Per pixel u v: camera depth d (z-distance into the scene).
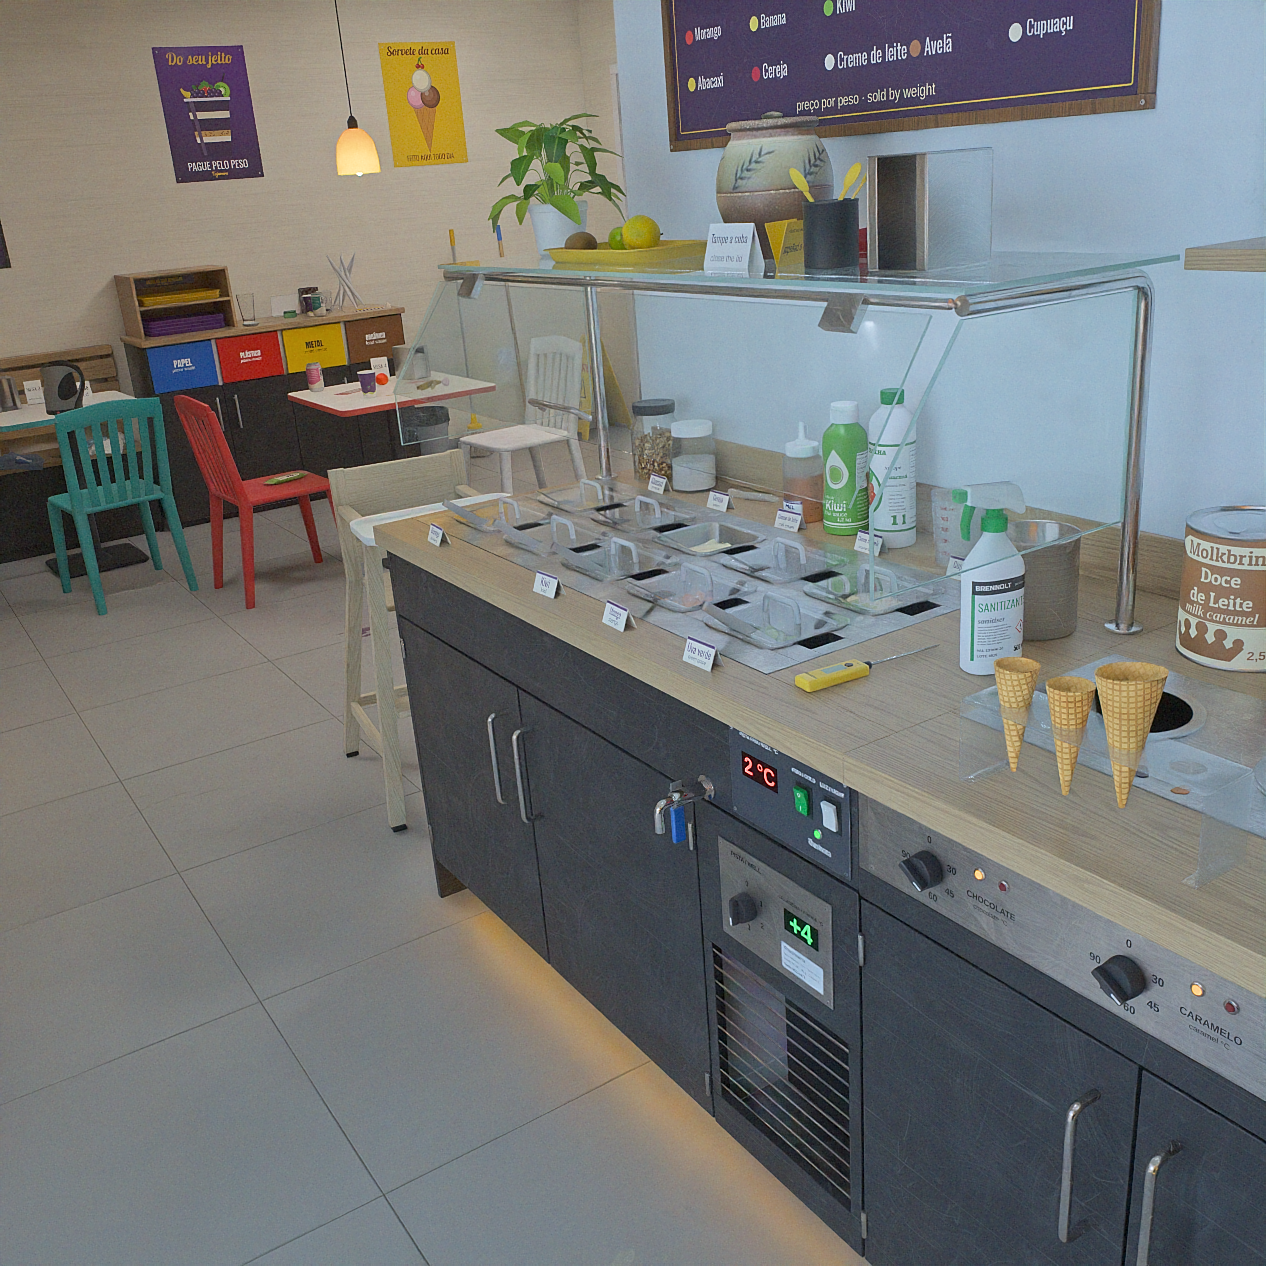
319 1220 2.023
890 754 1.445
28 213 6.050
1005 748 1.438
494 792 2.464
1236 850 1.200
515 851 2.450
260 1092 2.325
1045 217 1.887
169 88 6.246
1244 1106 1.126
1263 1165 1.125
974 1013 1.411
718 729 1.712
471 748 2.507
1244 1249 1.168
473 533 2.478
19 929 2.917
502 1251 1.938
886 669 1.682
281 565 5.641
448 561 2.313
